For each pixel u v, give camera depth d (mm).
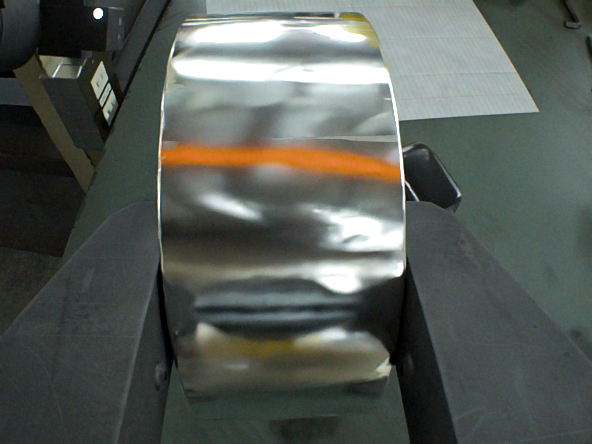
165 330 95
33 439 60
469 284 88
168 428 361
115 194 465
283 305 92
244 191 89
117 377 70
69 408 65
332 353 97
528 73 590
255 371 99
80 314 80
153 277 88
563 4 690
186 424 364
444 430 68
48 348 74
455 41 608
